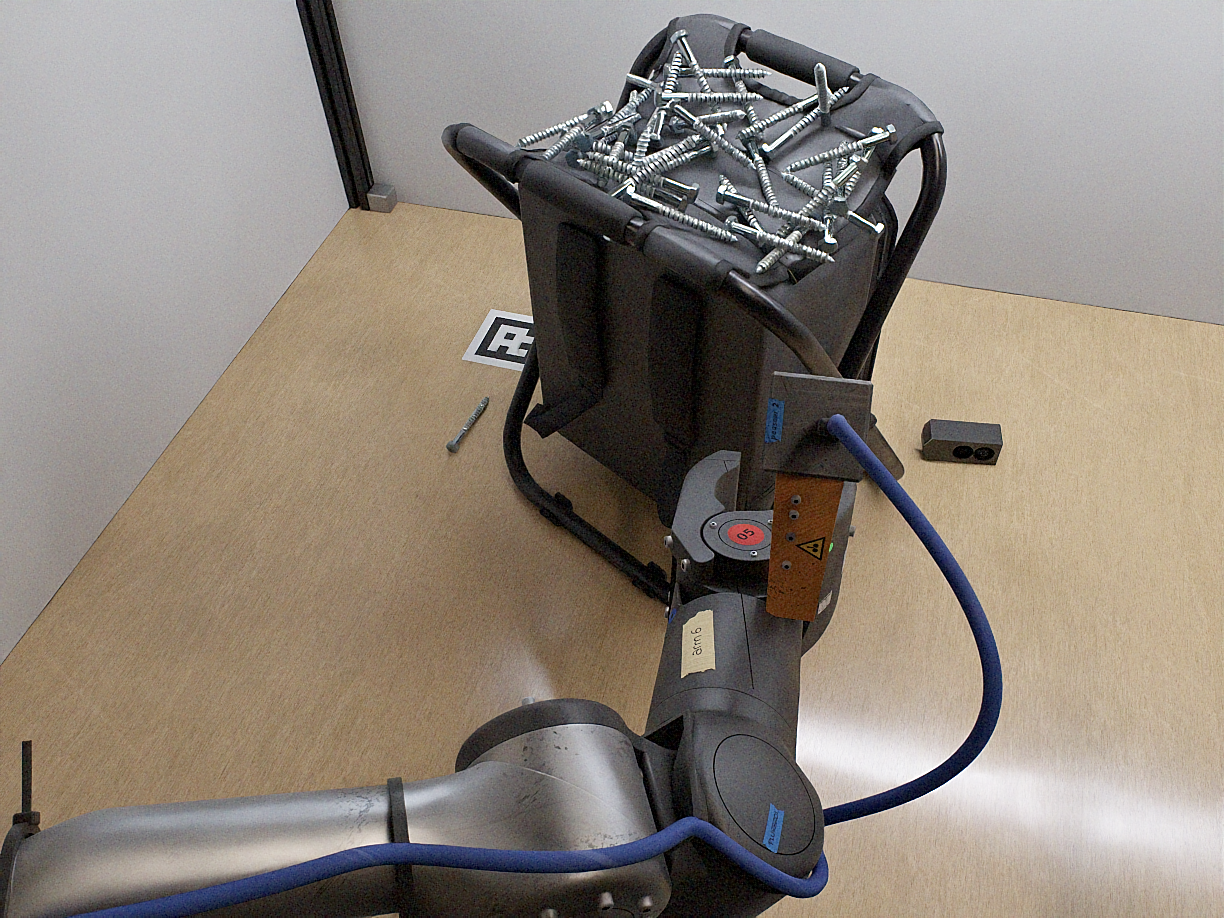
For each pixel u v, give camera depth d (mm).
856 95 817
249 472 1120
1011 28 1050
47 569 1006
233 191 1176
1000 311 1253
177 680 955
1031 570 1006
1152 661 937
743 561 502
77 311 980
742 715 427
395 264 1348
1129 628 961
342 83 1298
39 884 295
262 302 1273
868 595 993
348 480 1108
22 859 299
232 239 1191
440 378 1206
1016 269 1248
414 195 1423
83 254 974
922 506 1061
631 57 1188
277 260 1287
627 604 994
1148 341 1211
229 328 1218
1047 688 923
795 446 439
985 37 1064
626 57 1190
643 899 345
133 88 996
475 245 1370
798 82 1154
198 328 1161
